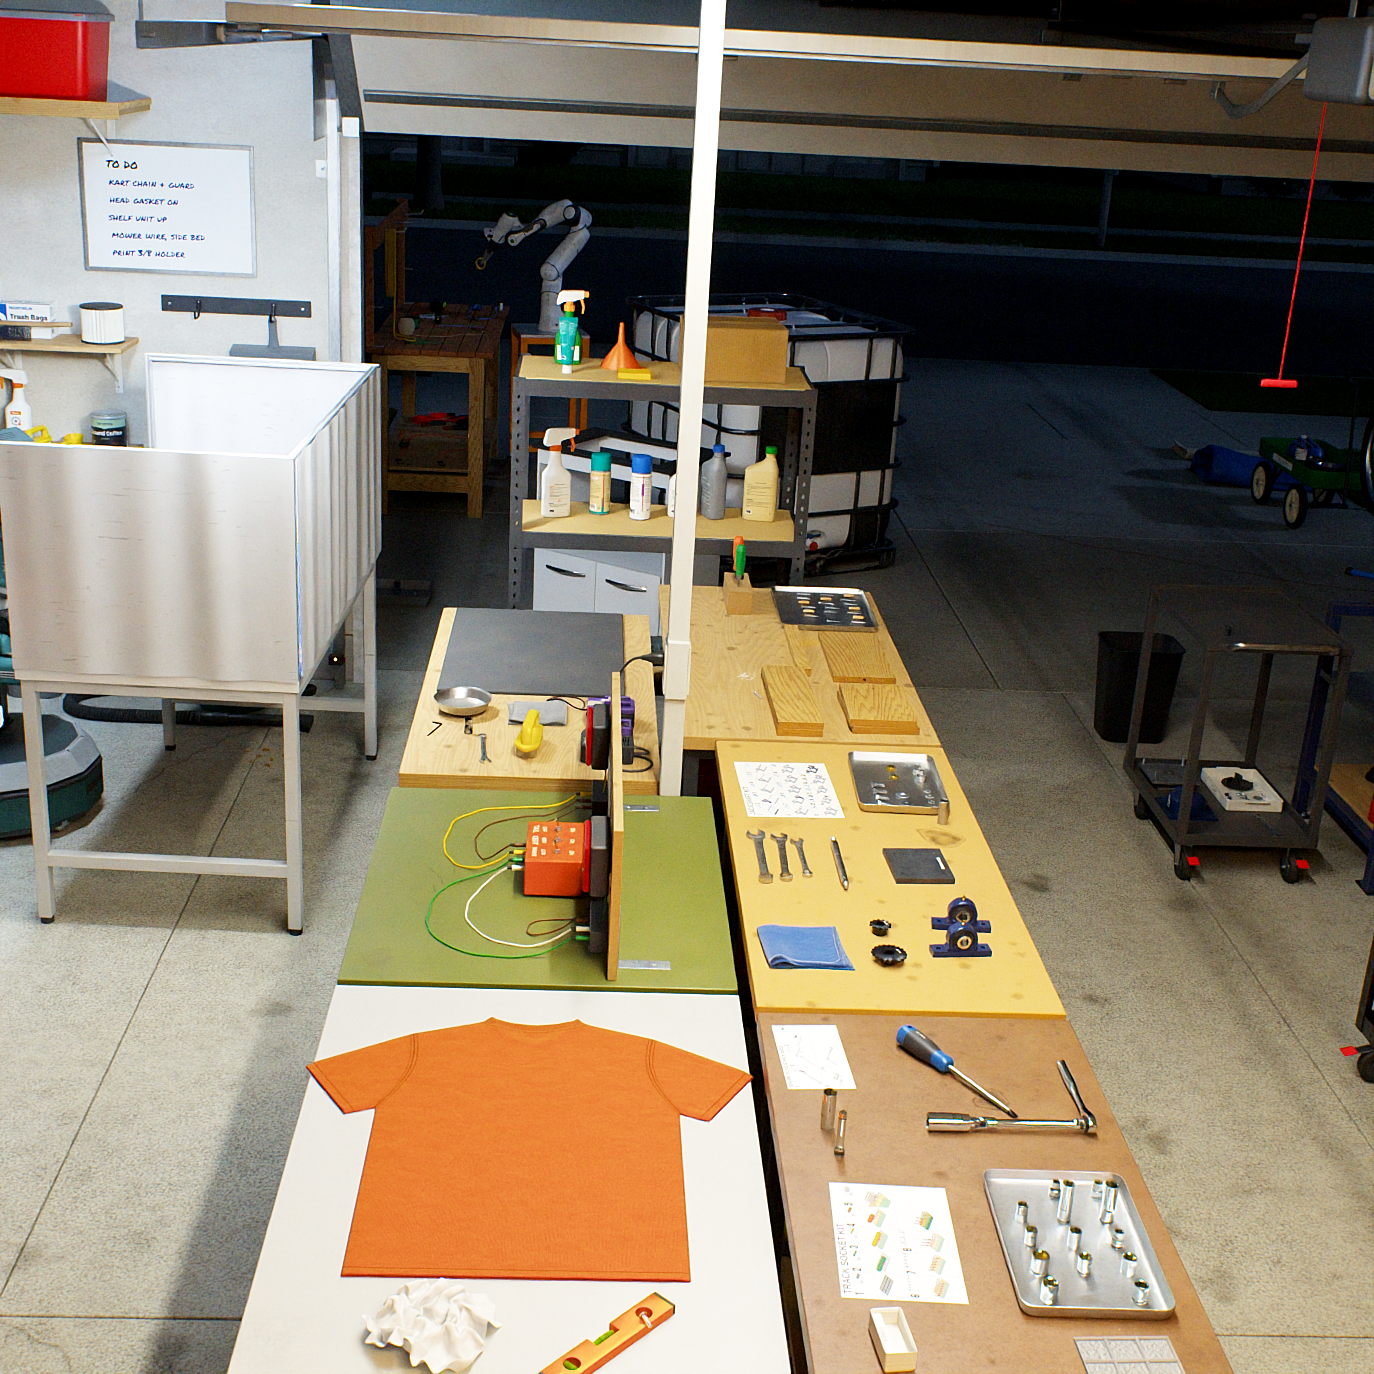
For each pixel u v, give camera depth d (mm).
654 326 8746
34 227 6363
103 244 6386
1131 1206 2574
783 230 23533
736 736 4248
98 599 4697
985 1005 3119
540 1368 2364
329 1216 2639
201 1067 4405
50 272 6418
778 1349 2421
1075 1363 2282
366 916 3518
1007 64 4377
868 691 4483
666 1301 2477
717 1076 3036
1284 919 5466
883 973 3207
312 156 6317
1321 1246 3966
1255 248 24462
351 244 6413
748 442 8258
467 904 3579
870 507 8661
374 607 6071
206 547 4645
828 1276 2417
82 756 5625
